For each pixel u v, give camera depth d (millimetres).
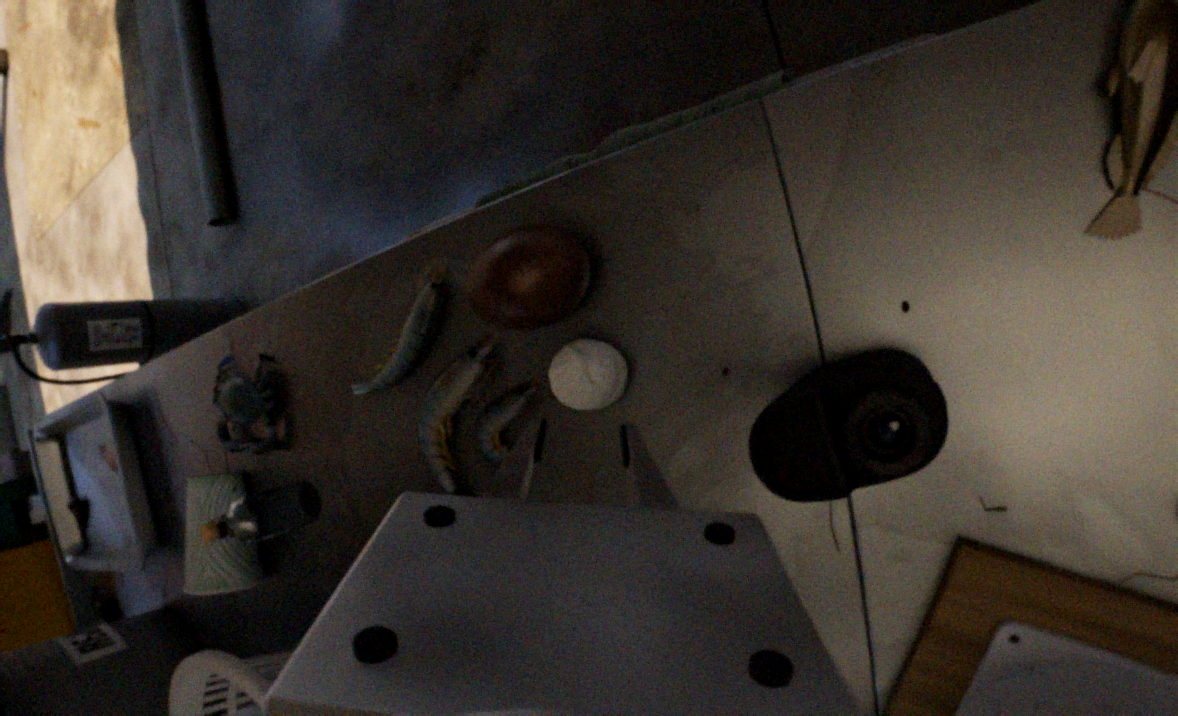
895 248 272
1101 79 220
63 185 2732
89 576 870
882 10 951
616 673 75
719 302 319
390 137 1542
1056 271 239
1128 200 219
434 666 74
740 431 322
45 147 2824
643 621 86
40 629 875
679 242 326
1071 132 228
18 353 1430
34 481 942
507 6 1320
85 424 777
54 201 2816
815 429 207
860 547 297
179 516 659
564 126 1288
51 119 2750
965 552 259
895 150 266
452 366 392
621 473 360
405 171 1529
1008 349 253
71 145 2637
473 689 70
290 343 504
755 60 1073
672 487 345
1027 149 238
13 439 3617
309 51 1670
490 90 1371
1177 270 215
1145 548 231
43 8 2696
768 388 312
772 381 310
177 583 691
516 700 69
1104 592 231
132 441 686
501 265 314
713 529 110
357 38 1566
